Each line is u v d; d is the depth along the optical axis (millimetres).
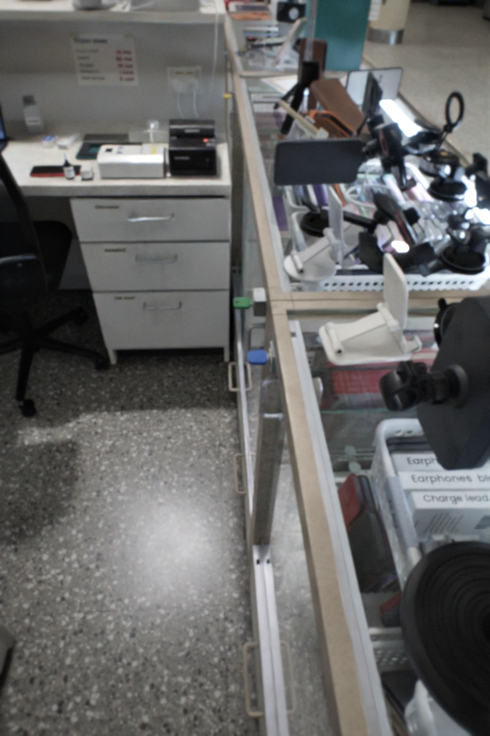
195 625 1221
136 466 1559
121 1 1510
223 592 1281
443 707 313
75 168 1408
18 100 1677
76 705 1095
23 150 1520
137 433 1655
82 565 1324
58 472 1537
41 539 1375
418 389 398
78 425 1675
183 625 1220
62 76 1633
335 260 928
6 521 1413
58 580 1294
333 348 553
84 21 1527
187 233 1483
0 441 1619
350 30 1460
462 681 316
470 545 386
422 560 378
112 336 1766
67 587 1281
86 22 1530
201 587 1289
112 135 1610
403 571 532
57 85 1651
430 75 5267
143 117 1740
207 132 1404
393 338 579
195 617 1234
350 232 935
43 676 1134
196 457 1589
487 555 379
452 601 353
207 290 1651
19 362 1728
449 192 858
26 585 1283
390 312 557
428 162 935
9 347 1777
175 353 1930
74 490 1491
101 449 1604
